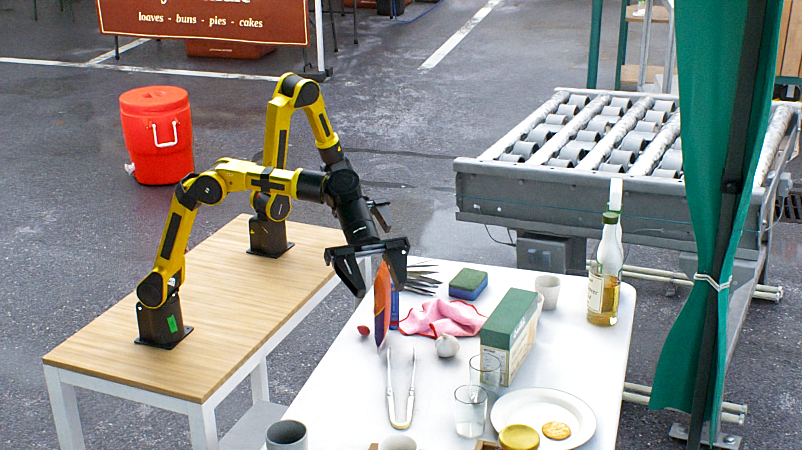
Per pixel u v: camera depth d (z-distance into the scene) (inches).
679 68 81.50
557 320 79.49
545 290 79.92
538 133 123.04
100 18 271.91
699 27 79.70
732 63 80.05
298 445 60.27
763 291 138.51
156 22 266.96
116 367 71.97
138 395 70.75
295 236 93.22
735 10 78.25
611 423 66.32
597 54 202.49
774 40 75.49
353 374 72.43
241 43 262.01
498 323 70.00
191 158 189.31
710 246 86.60
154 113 179.31
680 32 80.35
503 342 69.07
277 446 59.97
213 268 87.05
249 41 260.94
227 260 88.54
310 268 86.79
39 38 305.58
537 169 107.02
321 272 86.02
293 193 66.10
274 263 87.83
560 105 133.70
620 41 230.04
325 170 91.40
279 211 87.39
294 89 85.17
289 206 88.00
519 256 111.55
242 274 85.87
